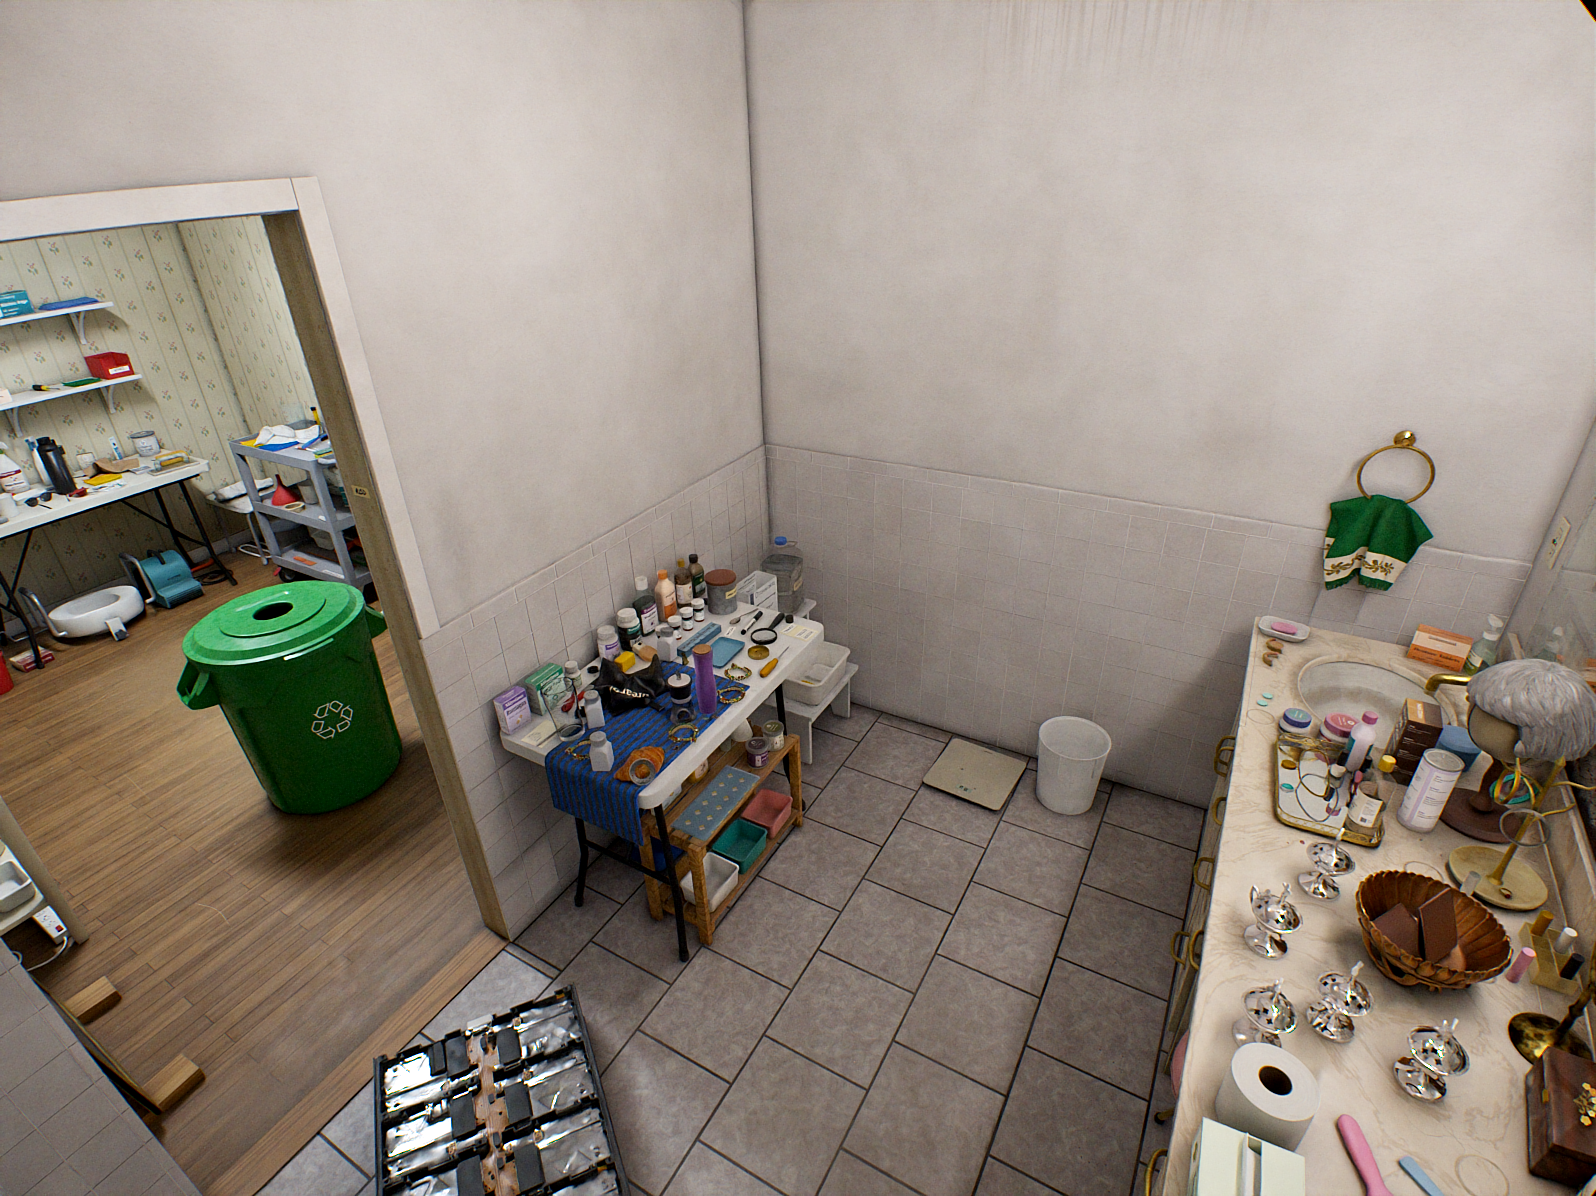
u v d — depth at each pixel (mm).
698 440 2754
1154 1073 2045
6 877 2478
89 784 3188
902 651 3225
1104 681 2829
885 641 3247
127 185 1258
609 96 2076
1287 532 2319
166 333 4612
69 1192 1481
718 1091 2051
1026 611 2866
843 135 2473
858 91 2394
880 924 2481
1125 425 2428
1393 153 1851
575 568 2358
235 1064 2149
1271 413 2216
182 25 1268
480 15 1715
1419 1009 1284
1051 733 2922
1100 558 2641
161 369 4631
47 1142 1434
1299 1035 1258
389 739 3140
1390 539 2152
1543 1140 1046
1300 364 2131
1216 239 2105
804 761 3152
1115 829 2781
